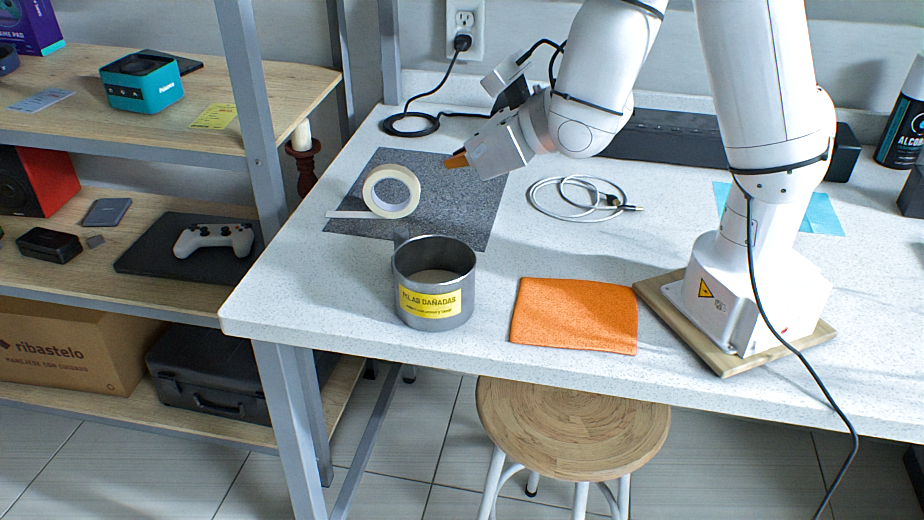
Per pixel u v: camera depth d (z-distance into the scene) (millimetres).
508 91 780
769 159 565
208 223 1472
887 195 1065
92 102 1158
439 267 850
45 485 1526
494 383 1102
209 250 1391
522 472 1576
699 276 763
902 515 1501
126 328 1546
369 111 1409
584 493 1058
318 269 885
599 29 629
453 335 786
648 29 638
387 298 839
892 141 1117
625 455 991
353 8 1284
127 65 1123
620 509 1304
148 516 1468
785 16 508
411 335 785
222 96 1188
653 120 1132
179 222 1474
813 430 1682
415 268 841
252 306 822
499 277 877
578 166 1126
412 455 1610
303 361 1285
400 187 1058
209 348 1510
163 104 1126
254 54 940
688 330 779
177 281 1336
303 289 850
